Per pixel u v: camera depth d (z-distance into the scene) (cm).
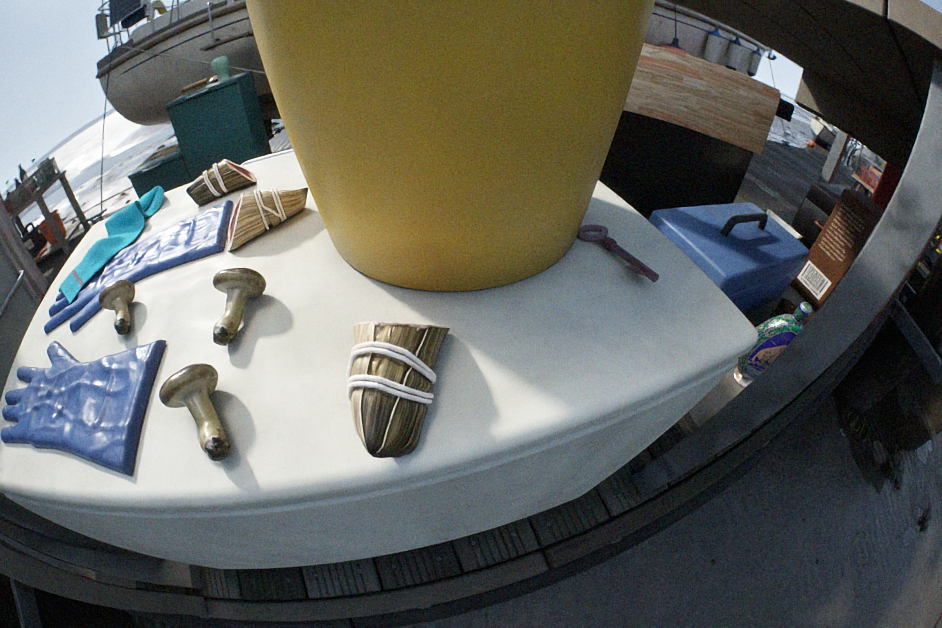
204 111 120.9
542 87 12.5
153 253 26.1
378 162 15.1
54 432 11.4
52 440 11.0
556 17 9.9
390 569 49.1
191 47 139.1
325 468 14.6
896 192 12.0
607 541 52.6
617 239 27.8
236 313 19.6
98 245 24.3
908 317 99.4
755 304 56.5
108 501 10.7
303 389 17.6
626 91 16.1
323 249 26.3
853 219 44.0
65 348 17.5
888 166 63.2
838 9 8.8
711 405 45.0
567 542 53.1
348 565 48.8
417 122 13.2
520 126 13.9
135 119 181.9
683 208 56.7
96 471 11.5
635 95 94.3
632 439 27.6
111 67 116.6
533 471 22.8
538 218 19.3
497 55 11.0
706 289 23.8
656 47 80.3
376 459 15.1
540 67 11.7
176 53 137.5
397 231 18.7
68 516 11.4
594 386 18.1
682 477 60.3
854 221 43.9
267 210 26.6
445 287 22.4
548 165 16.3
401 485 17.0
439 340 18.3
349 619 45.1
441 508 24.2
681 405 24.9
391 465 15.1
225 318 18.8
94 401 14.4
